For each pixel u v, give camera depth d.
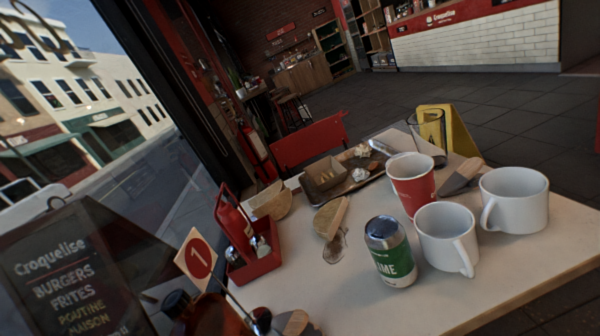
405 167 0.527
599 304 0.843
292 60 6.350
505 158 1.620
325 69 6.396
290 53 6.309
